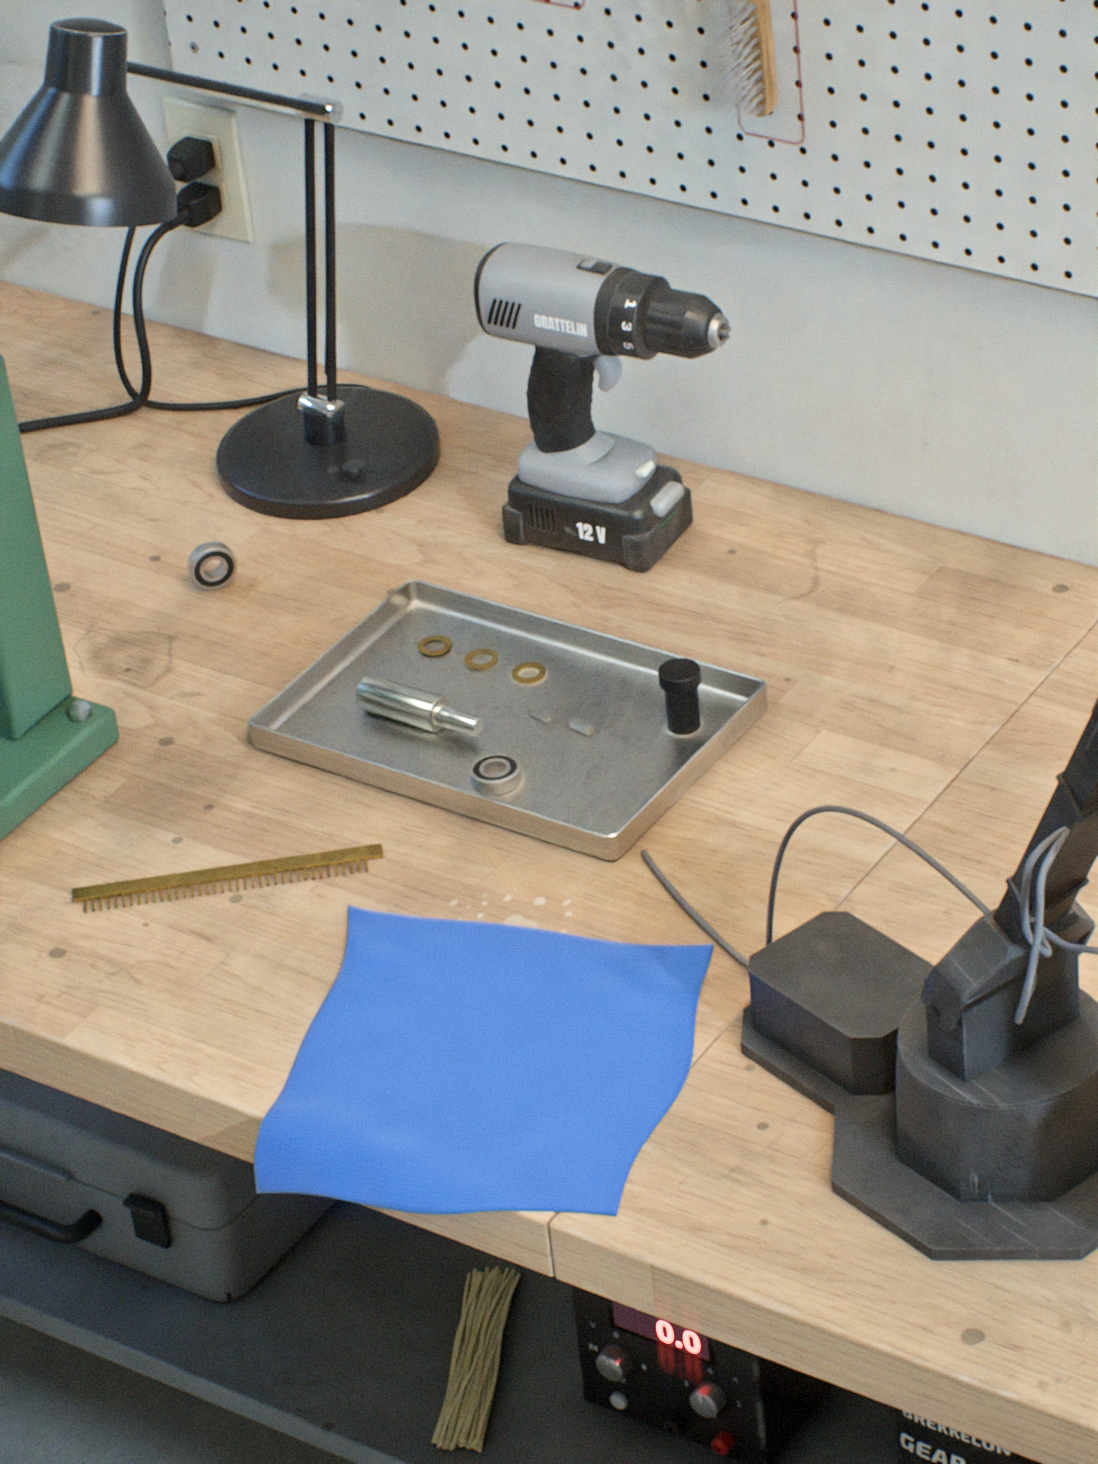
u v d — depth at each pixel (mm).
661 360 3099
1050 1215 2405
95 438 3231
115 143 2786
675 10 2880
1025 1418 2306
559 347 2943
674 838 2746
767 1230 2430
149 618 3017
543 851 2747
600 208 3051
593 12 2922
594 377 3147
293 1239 3488
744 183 2929
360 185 3174
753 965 2543
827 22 2813
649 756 2819
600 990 2621
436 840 2768
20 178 2777
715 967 2632
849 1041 2483
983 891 2671
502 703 2885
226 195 3253
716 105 2905
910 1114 2421
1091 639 2890
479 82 3016
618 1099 2536
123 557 3087
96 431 3240
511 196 3094
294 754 2849
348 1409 3333
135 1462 3596
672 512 3019
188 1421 3631
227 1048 2610
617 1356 3226
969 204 2829
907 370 2972
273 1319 3425
